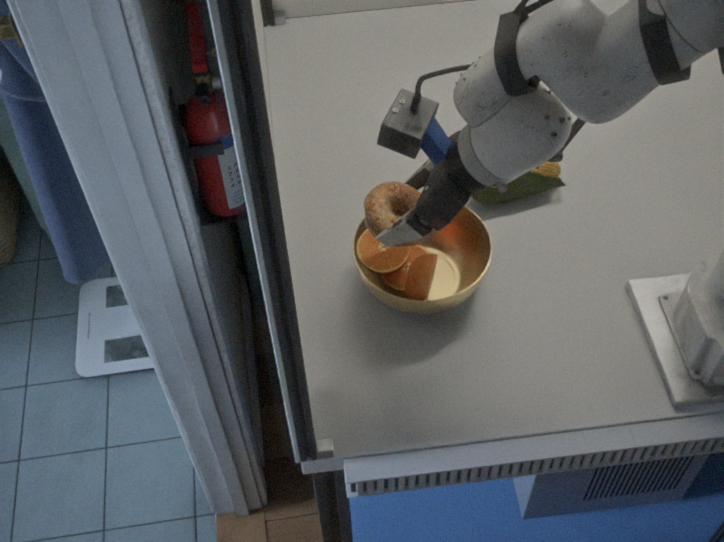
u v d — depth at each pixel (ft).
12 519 6.385
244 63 1.893
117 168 3.525
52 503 6.449
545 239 4.032
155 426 6.813
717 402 3.490
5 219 7.755
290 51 4.927
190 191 4.428
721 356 3.309
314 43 4.964
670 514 5.460
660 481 5.243
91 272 5.521
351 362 3.658
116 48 3.128
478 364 3.633
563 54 2.605
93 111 3.333
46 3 2.950
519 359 3.641
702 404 3.487
